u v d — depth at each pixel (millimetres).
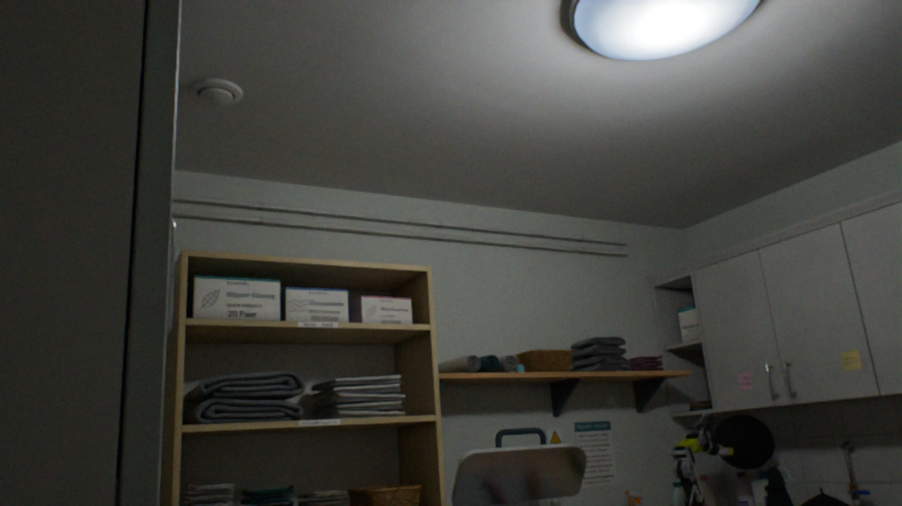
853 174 3240
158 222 372
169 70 398
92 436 328
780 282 3166
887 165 3104
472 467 2691
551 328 3500
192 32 1954
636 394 3612
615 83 2394
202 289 2420
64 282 341
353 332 2687
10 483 309
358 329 2631
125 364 358
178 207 2804
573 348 3441
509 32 2058
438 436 2641
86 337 339
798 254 3095
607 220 3875
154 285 363
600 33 1967
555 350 3196
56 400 326
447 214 3398
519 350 3375
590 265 3735
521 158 2962
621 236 3900
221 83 2199
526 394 3325
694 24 1924
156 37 400
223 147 2669
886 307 2740
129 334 351
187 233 2792
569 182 3272
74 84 369
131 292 357
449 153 2863
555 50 2169
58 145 357
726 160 3139
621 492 3424
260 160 2805
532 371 3164
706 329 3521
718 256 3471
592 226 3819
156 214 373
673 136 2849
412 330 2732
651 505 3486
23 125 352
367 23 1969
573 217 3772
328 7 1887
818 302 2995
